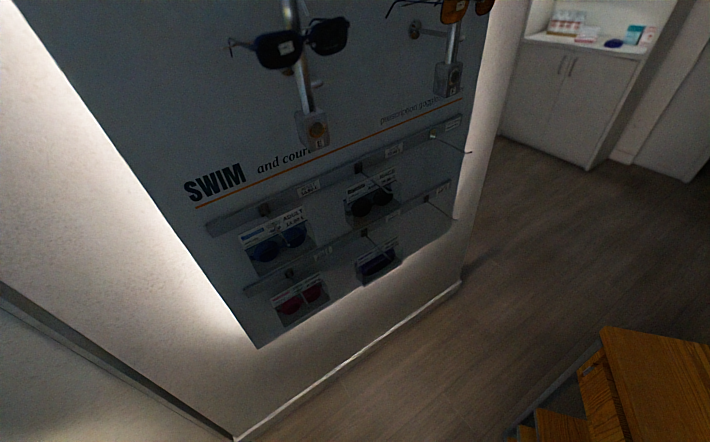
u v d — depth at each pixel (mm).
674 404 584
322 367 1465
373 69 629
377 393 1532
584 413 1384
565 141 2723
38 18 349
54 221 540
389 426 1423
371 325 1515
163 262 700
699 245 1991
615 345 674
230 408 1204
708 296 1731
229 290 740
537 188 2576
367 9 554
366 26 570
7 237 515
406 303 1609
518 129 3054
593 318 1704
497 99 1075
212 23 440
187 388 991
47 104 455
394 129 754
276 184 649
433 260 1505
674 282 1815
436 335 1722
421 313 1772
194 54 448
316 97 592
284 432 1447
